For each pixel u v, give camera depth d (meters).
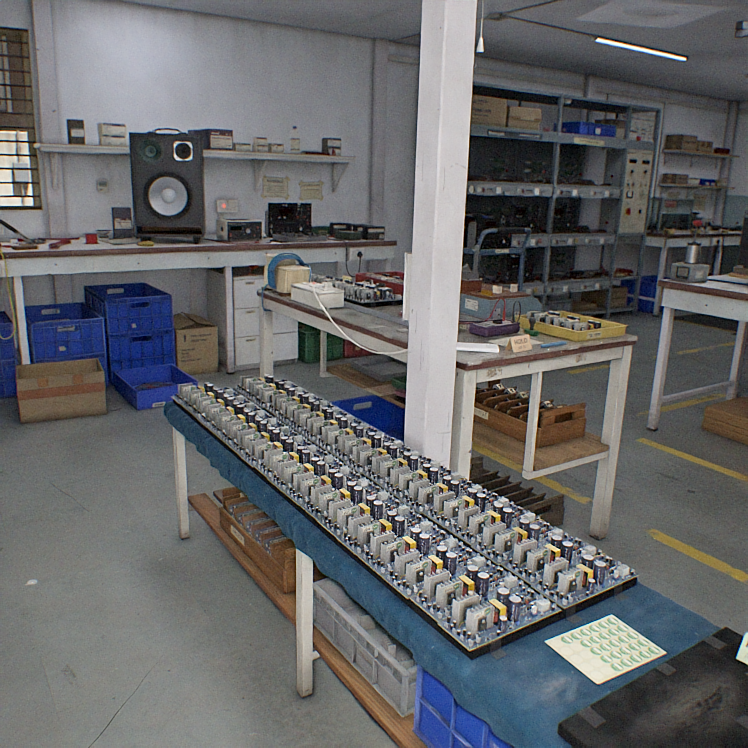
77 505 2.661
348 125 5.424
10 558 2.275
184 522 2.423
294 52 5.042
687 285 3.367
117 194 4.614
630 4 4.061
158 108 4.623
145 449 3.230
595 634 1.178
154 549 2.367
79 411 3.618
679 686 1.030
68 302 4.553
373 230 4.894
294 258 2.955
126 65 4.449
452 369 1.931
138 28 4.433
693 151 7.501
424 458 1.853
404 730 1.425
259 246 4.367
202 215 4.192
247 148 4.863
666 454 3.360
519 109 5.718
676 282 3.416
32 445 3.230
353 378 3.147
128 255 3.953
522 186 5.804
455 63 1.694
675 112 7.542
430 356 1.876
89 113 4.399
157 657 1.832
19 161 5.948
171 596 2.104
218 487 2.860
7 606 2.020
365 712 1.665
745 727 0.950
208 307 4.844
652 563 2.371
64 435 3.368
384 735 1.596
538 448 2.374
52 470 2.966
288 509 1.606
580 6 4.161
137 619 1.987
